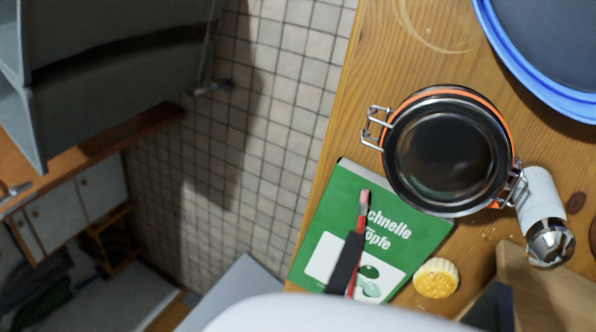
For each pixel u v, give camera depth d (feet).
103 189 6.442
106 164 6.266
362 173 0.832
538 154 0.606
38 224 4.997
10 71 1.735
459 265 0.858
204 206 6.114
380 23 0.652
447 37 0.597
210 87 4.069
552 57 0.485
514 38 0.515
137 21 2.421
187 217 6.627
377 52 0.690
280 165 4.690
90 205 6.222
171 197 6.554
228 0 3.723
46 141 2.168
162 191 6.622
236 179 5.288
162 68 3.119
